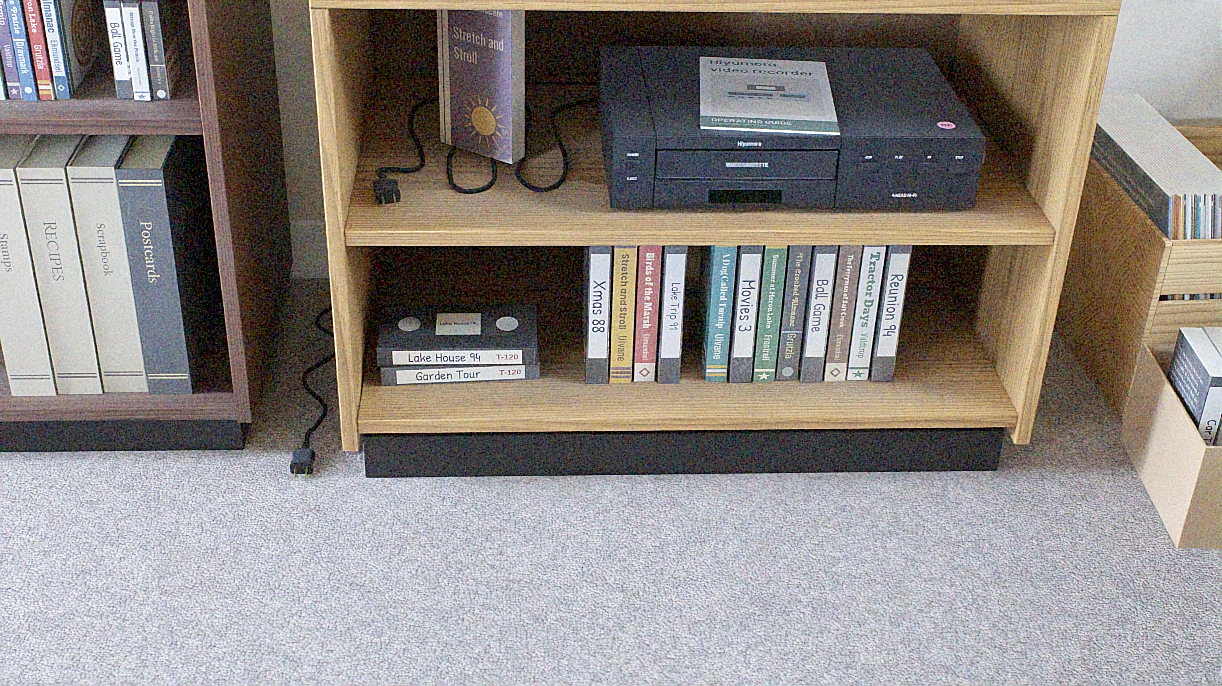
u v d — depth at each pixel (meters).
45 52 1.581
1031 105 1.715
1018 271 1.761
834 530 1.727
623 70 1.755
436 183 1.693
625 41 1.970
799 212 1.658
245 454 1.819
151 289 1.708
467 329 1.793
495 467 1.788
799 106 1.669
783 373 1.804
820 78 1.744
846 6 1.489
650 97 1.687
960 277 1.988
